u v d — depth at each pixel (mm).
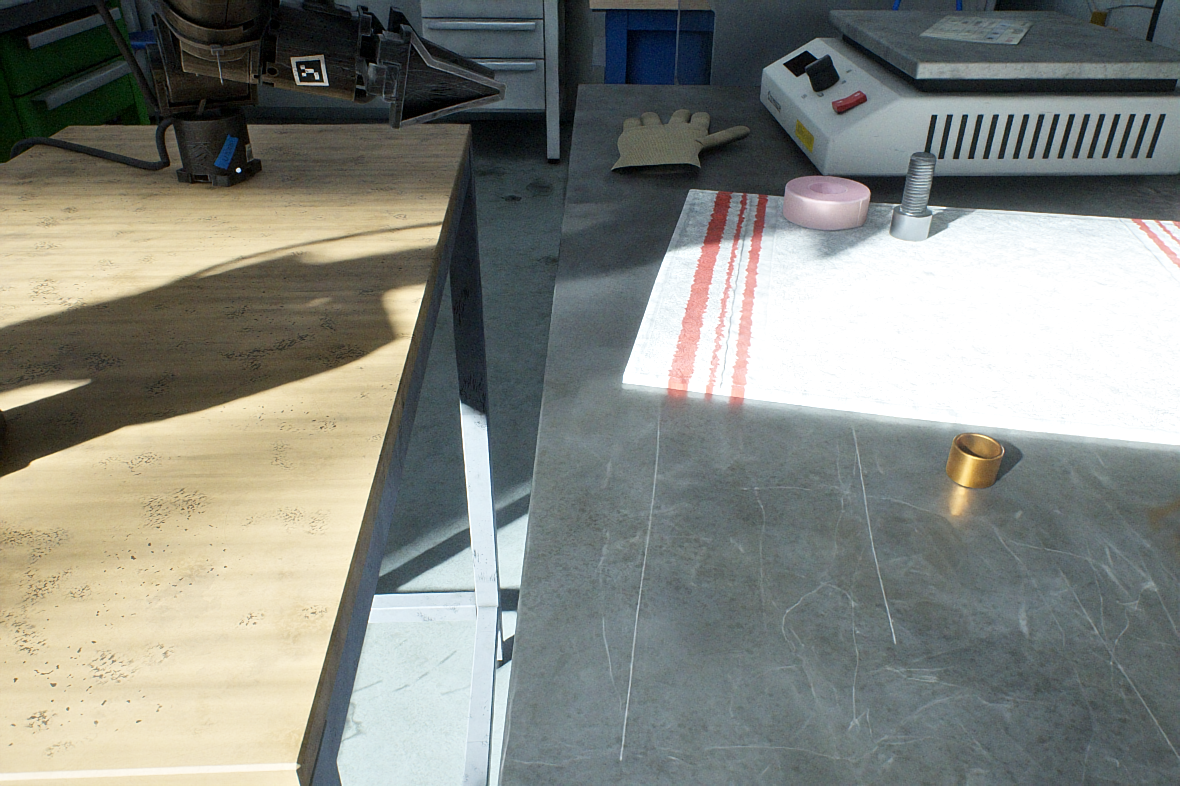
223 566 378
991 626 366
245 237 696
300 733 307
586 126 1023
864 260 680
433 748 1269
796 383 524
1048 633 363
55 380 508
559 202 3238
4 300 596
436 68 578
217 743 303
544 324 2405
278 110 4207
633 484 446
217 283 622
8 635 344
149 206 754
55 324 567
